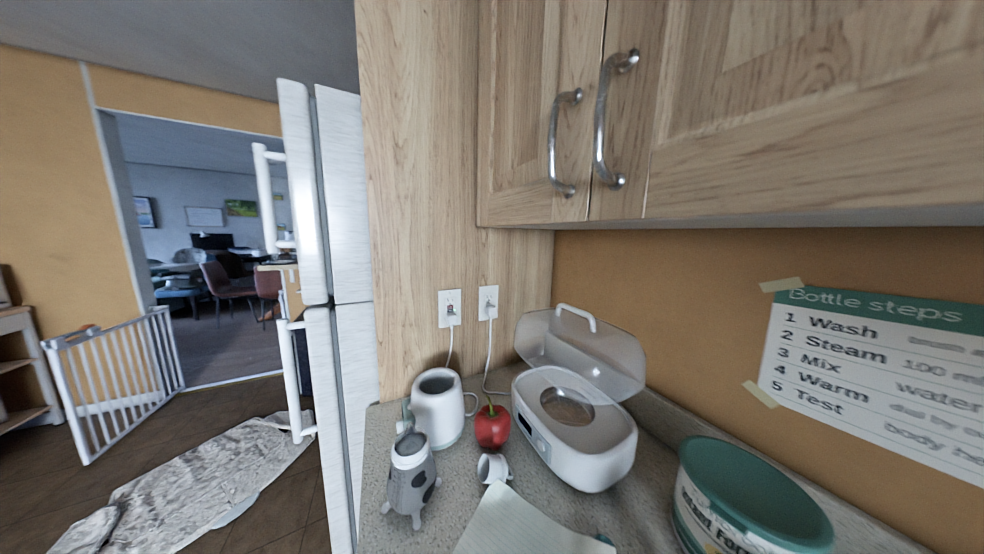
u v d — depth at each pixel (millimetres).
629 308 571
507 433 476
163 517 1032
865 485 299
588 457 380
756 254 375
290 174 465
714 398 432
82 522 1012
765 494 291
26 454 1325
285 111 447
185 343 2630
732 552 277
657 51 219
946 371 250
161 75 1509
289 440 1423
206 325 3127
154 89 1531
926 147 115
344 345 558
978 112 105
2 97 1294
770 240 361
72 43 1258
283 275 1993
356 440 606
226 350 2496
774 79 160
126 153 3134
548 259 797
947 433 251
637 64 236
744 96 174
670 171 215
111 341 1609
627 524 358
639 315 550
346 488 620
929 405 258
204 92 1634
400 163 534
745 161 171
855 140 132
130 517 1032
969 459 243
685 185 205
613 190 264
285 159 485
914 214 150
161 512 1051
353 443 604
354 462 613
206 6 1033
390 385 603
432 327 634
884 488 288
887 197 125
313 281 509
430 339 637
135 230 1632
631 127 244
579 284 710
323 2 1005
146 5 1034
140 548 931
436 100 550
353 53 1290
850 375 301
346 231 524
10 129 1319
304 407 1716
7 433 1455
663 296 501
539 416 475
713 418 435
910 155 119
